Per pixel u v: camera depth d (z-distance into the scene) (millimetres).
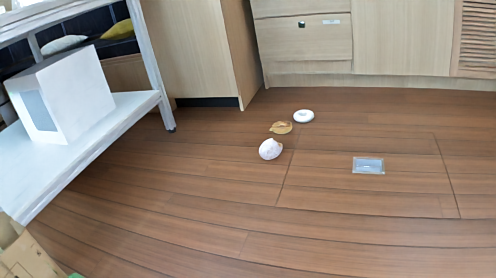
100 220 894
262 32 1400
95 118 1037
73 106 936
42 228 889
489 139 844
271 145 979
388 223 681
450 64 1130
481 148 818
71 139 933
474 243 541
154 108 1561
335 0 1186
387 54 1231
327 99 1356
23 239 454
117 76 1529
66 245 805
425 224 642
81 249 785
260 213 815
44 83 814
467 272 487
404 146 936
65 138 908
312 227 733
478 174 725
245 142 1160
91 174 1157
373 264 591
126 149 1292
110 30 1471
